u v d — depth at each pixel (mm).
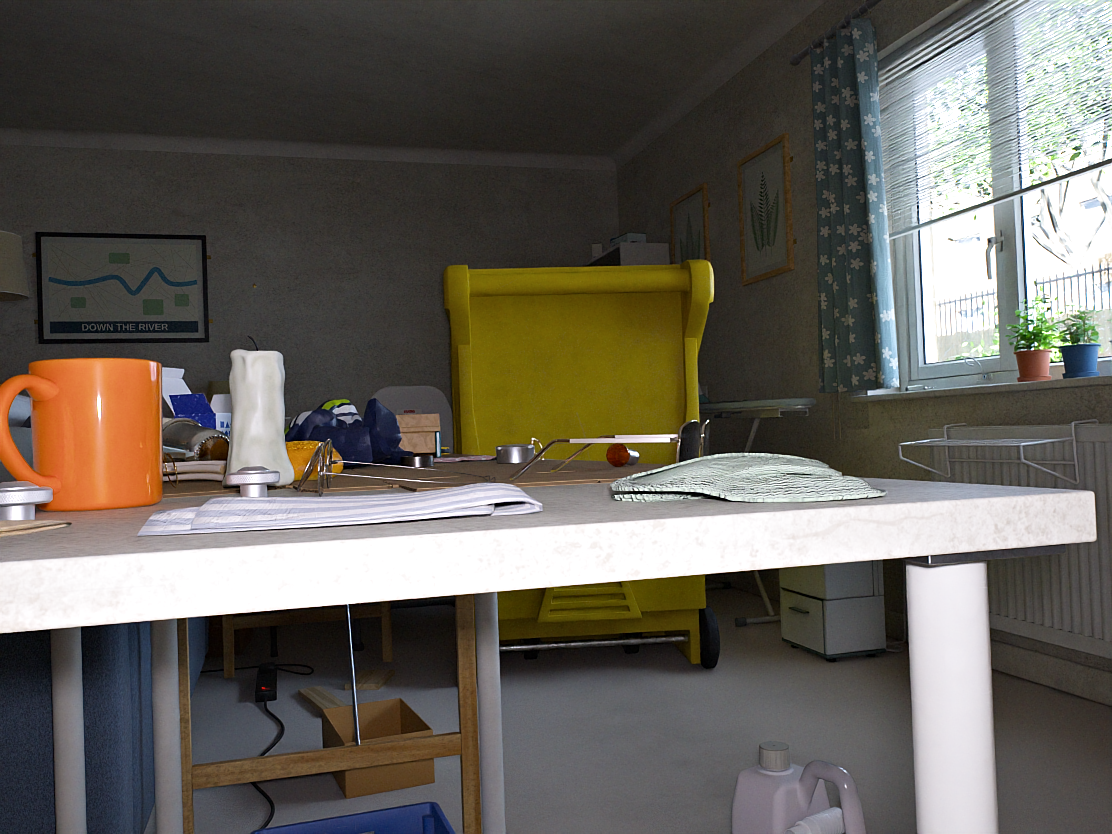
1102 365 2697
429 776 2142
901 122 3383
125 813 1519
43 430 596
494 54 4304
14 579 335
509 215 5842
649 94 4891
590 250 5981
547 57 4361
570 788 2083
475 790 1855
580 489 633
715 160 4695
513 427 2980
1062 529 460
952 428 2966
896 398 3297
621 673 3053
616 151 5858
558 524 396
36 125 5012
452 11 3853
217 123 5086
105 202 5213
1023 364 2781
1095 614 2460
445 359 5709
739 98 4435
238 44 4093
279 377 791
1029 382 2711
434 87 4681
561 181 5941
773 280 4185
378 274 5612
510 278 2859
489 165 5816
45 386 586
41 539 416
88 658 1473
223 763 1732
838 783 1288
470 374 2949
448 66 4423
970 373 3229
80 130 5116
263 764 1750
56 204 5145
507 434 2978
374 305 5601
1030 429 2652
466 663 1857
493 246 5809
